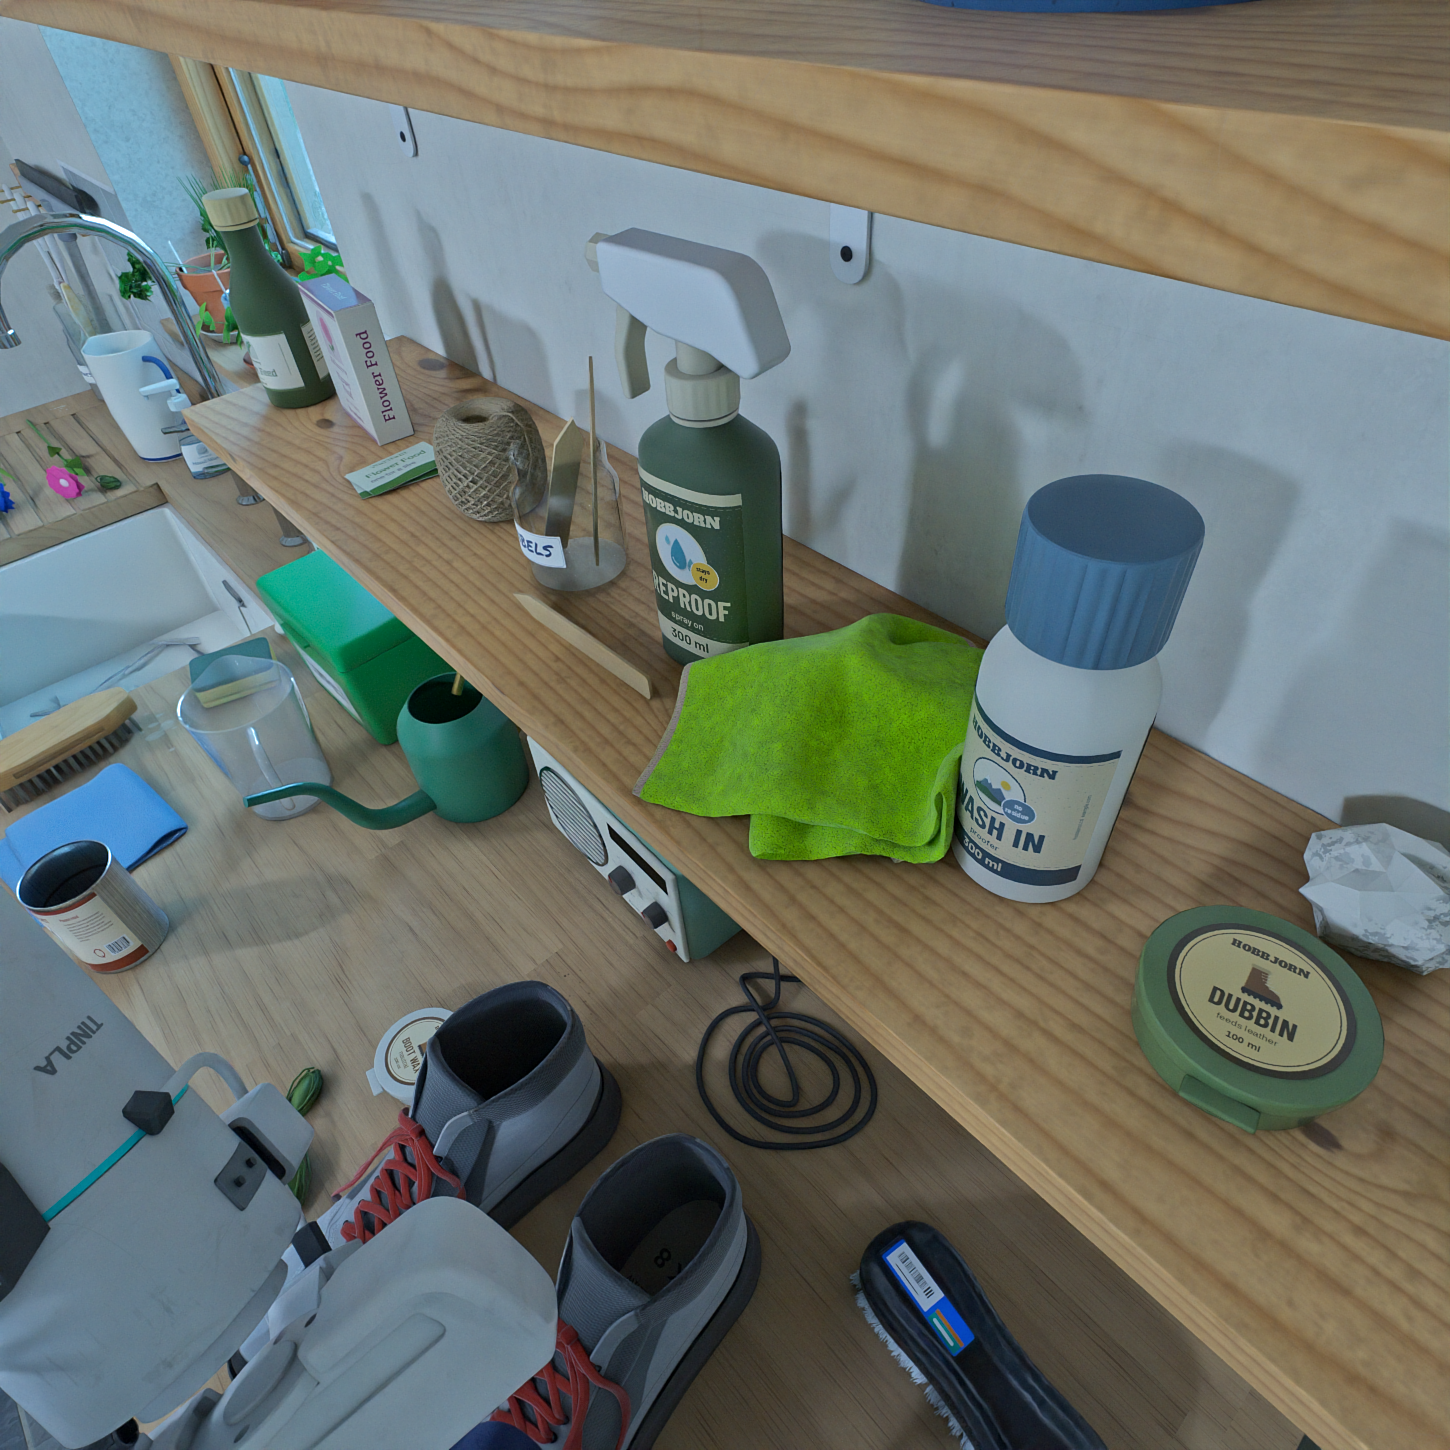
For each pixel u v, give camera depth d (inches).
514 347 29.29
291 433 29.54
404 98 10.53
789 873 15.79
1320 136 4.47
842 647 17.27
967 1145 27.41
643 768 17.81
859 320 18.21
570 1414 20.06
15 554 57.92
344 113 29.86
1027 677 12.38
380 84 10.77
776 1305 24.71
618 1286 19.12
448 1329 13.92
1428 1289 10.87
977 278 15.80
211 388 50.72
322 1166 28.09
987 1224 25.83
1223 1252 11.27
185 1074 13.76
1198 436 14.32
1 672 60.23
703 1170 23.31
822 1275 25.16
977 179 5.88
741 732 17.33
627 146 8.16
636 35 7.81
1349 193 4.50
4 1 21.49
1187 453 14.59
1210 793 16.52
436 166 27.25
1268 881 15.10
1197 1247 11.33
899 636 18.98
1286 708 15.55
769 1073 29.37
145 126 57.12
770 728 16.80
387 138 28.59
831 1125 27.88
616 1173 21.31
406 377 32.26
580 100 8.32
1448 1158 11.89
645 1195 23.35
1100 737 12.24
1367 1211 11.50
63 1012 12.86
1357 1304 10.80
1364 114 4.44
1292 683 15.24
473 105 9.59
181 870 36.90
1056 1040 13.35
